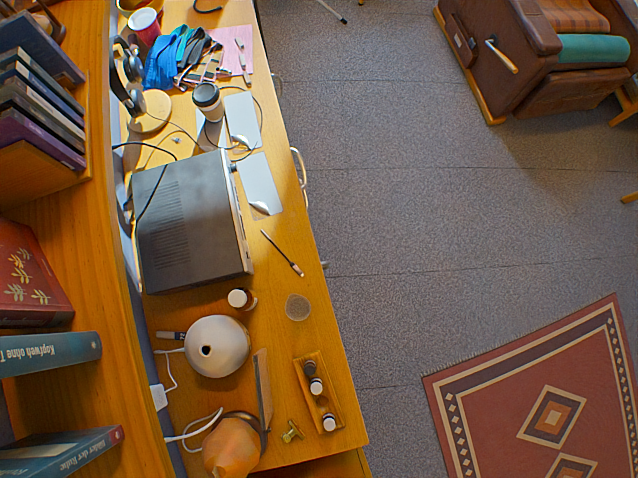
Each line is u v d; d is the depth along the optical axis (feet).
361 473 2.642
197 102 2.439
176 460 2.221
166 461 1.035
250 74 2.878
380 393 4.893
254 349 2.466
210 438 1.955
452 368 4.956
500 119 5.567
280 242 2.613
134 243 2.586
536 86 4.661
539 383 4.916
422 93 5.810
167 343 2.454
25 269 0.954
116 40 2.146
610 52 4.169
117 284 1.111
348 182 5.469
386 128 5.660
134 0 2.922
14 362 0.662
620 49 4.166
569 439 4.733
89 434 0.921
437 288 5.195
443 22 5.950
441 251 5.301
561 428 4.771
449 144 5.639
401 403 4.869
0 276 0.816
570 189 5.562
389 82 5.833
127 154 2.722
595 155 5.715
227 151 2.739
